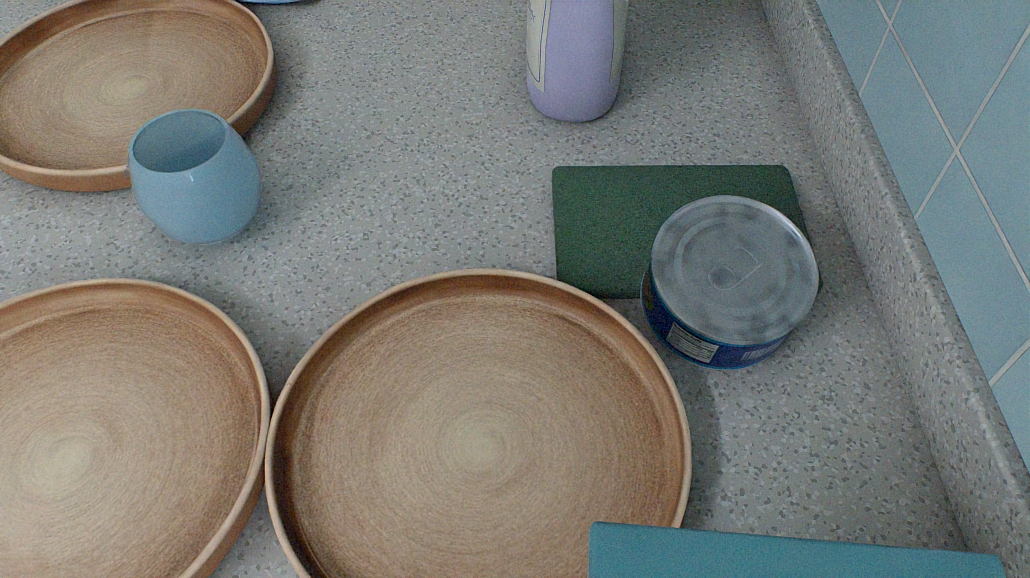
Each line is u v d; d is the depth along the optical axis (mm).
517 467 379
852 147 467
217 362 413
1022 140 330
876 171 441
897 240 418
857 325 438
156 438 387
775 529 368
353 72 568
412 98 551
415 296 434
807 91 533
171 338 422
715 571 233
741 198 422
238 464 379
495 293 441
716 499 377
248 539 364
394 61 576
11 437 387
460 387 405
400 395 402
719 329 391
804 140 528
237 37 580
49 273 457
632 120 539
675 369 420
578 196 483
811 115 527
